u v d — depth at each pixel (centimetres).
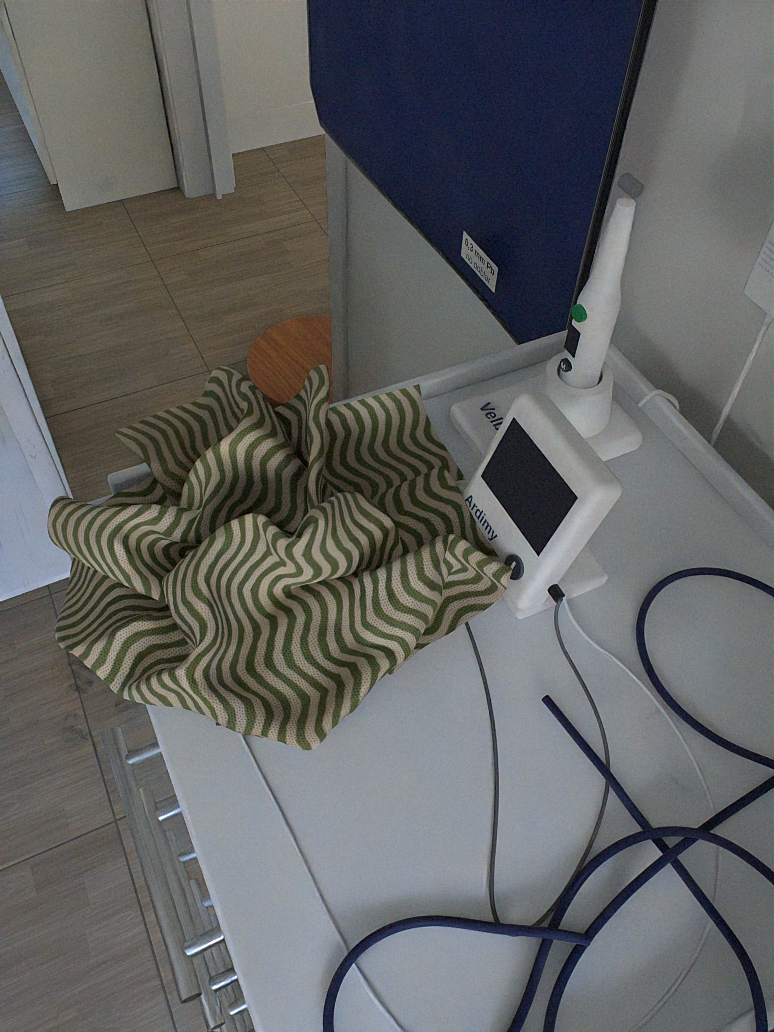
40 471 110.0
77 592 56.9
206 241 223.0
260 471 56.6
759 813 47.5
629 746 49.7
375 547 55.4
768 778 48.7
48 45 199.2
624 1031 40.8
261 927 43.2
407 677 52.1
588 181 69.4
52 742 137.6
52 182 222.6
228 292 210.1
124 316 203.5
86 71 206.8
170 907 49.0
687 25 60.6
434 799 47.5
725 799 47.9
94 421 181.9
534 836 46.4
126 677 51.1
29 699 142.1
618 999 41.6
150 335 199.5
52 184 237.7
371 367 145.8
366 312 139.1
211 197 235.7
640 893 44.7
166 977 117.3
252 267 216.6
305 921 43.5
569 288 77.0
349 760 48.8
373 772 48.4
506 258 85.8
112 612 53.9
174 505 57.4
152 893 49.5
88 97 211.3
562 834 46.5
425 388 65.9
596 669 52.8
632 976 42.3
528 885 44.8
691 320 70.2
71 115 212.6
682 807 47.6
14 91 233.5
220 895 44.1
